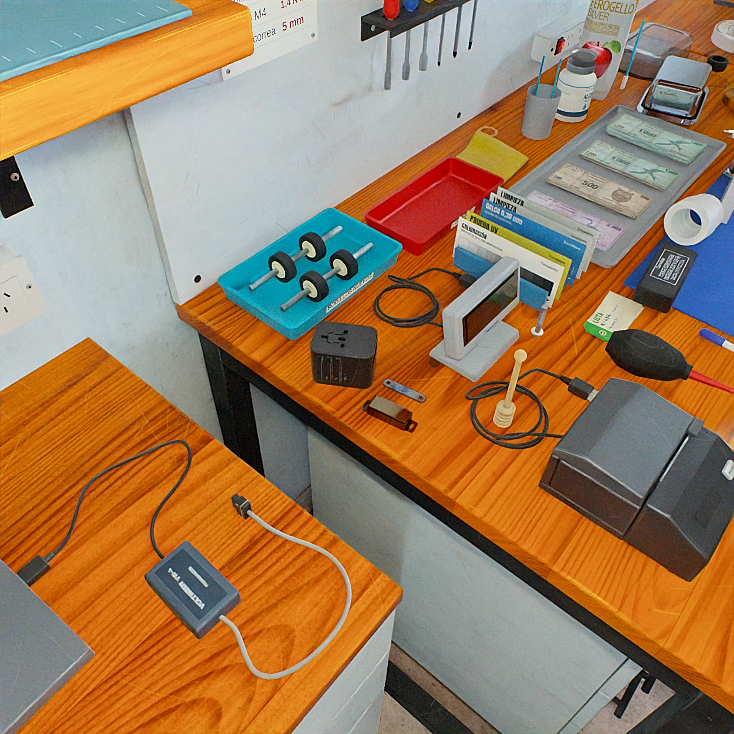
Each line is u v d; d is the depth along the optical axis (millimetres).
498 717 1143
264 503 625
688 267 866
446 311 706
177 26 279
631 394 653
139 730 495
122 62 262
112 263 745
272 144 820
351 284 830
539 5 1167
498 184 990
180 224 768
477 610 953
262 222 879
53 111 251
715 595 604
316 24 775
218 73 703
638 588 606
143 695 511
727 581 614
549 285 831
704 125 1192
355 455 767
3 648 515
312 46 790
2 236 628
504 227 898
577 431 630
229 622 542
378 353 793
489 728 1228
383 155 1022
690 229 953
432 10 853
